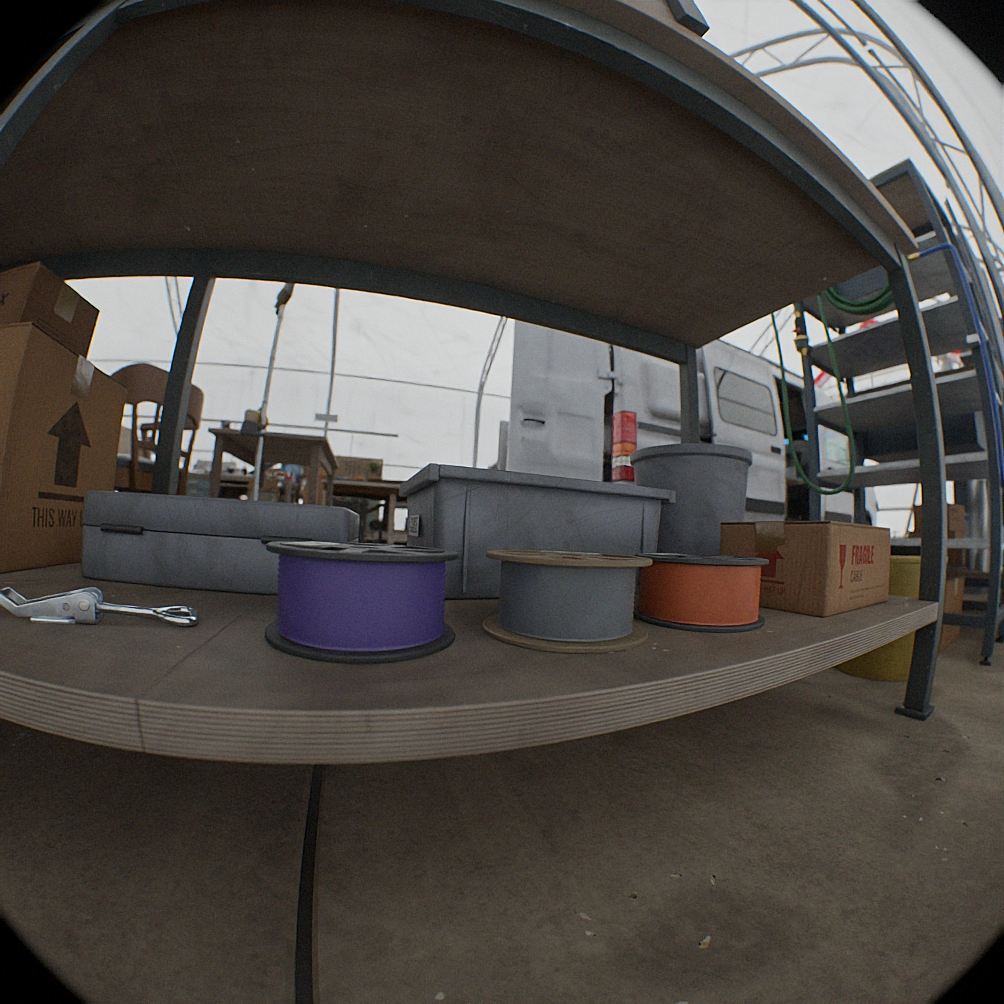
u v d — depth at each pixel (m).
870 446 1.278
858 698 0.582
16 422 0.290
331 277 0.764
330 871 0.252
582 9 0.260
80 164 0.329
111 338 7.030
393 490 5.919
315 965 0.159
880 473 0.962
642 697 0.237
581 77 0.360
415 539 0.646
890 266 0.506
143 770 0.307
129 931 0.119
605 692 0.227
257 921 0.181
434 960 0.181
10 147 0.096
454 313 8.866
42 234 0.436
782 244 0.612
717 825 0.323
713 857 0.278
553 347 3.337
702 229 0.624
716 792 0.381
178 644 0.226
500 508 0.536
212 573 0.413
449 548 0.511
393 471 9.866
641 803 0.375
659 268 0.765
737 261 0.695
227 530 0.421
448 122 0.443
